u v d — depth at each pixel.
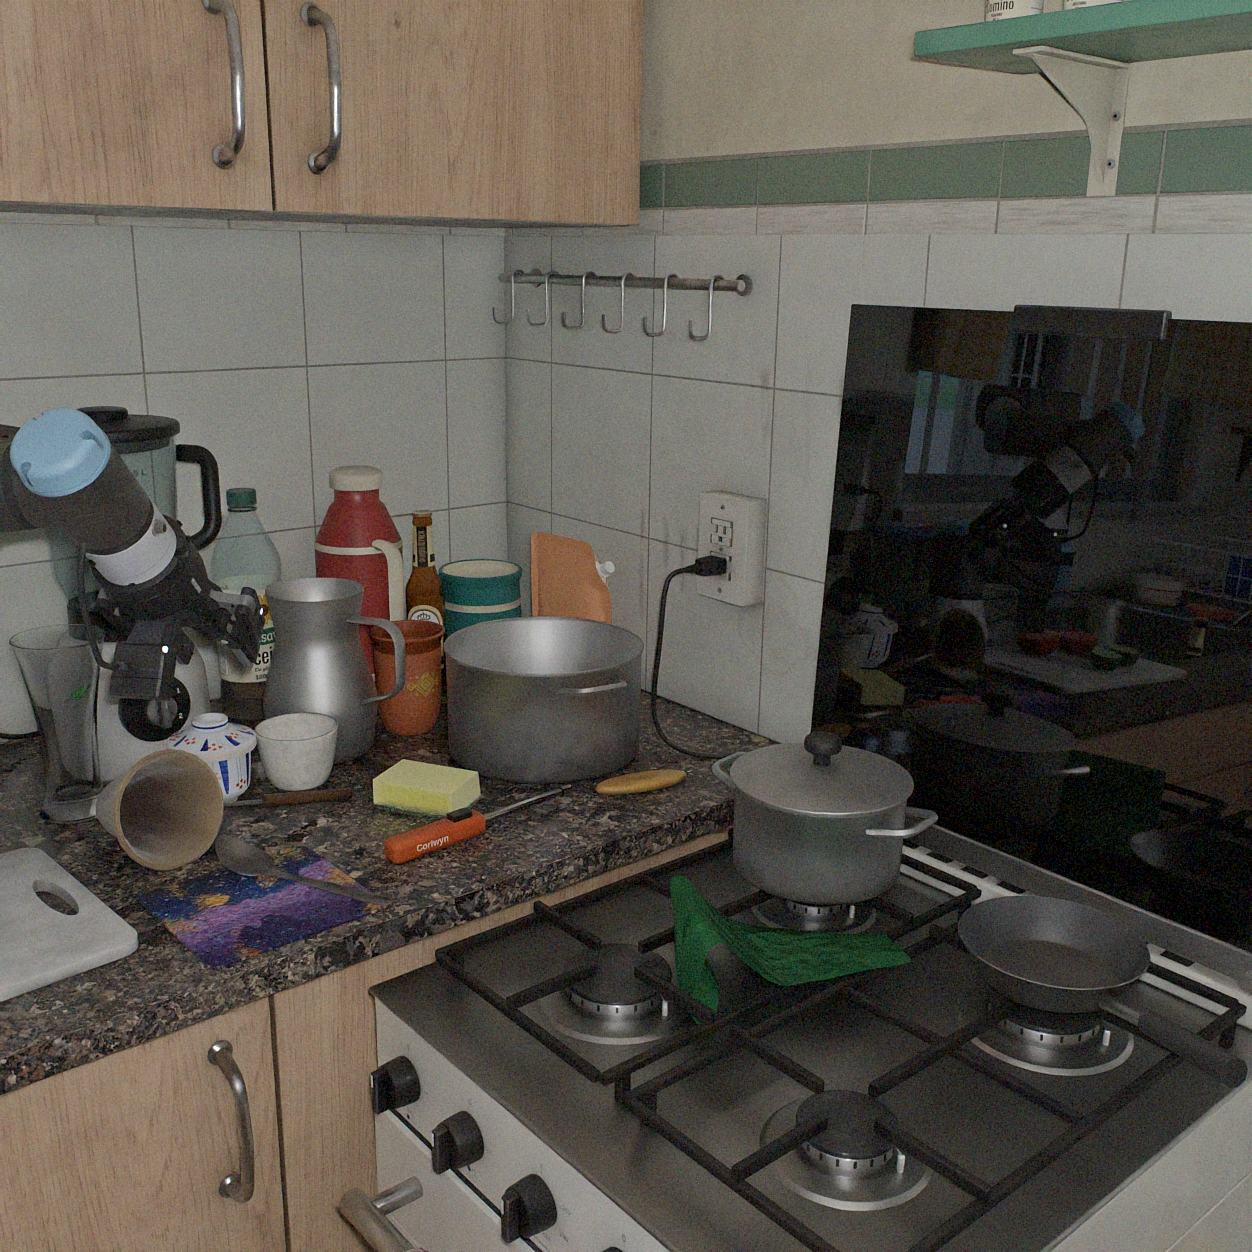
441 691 1.632
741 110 1.365
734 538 1.427
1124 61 1.028
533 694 1.314
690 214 1.443
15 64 1.027
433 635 1.494
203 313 1.475
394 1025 1.044
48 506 0.894
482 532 1.796
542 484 1.740
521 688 1.313
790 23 1.296
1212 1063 0.821
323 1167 1.133
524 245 1.683
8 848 1.186
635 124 1.434
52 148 1.058
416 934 1.091
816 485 1.364
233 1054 1.047
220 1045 1.033
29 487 0.884
